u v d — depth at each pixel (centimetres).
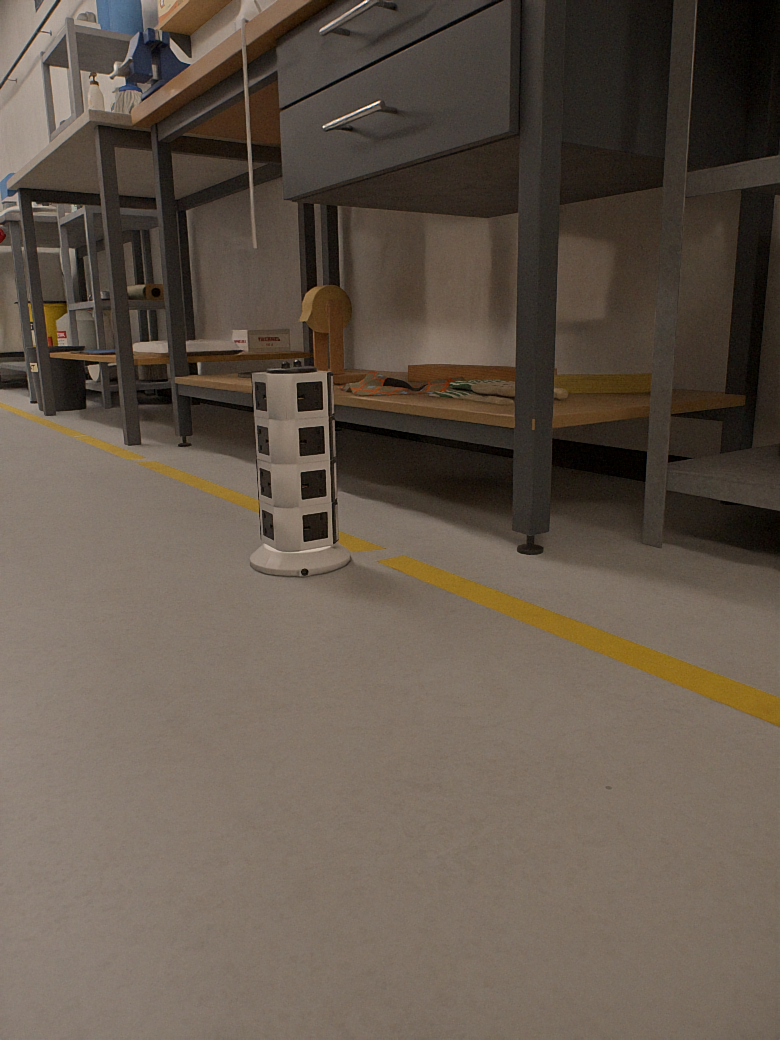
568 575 104.7
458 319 207.1
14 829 53.0
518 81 101.9
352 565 110.8
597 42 108.1
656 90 116.4
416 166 122.8
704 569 106.2
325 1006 38.7
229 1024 37.8
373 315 238.9
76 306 359.3
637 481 166.0
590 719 66.5
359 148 130.3
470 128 108.3
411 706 69.3
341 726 66.1
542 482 112.2
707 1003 38.5
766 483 102.1
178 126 194.9
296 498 105.7
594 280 168.8
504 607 93.2
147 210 339.2
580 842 50.7
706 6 119.3
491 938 42.9
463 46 107.0
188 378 213.7
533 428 109.2
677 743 62.4
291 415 103.0
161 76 191.2
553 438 185.3
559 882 47.1
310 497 106.8
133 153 245.3
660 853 49.5
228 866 49.0
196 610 94.1
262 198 285.6
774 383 139.7
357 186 139.2
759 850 49.6
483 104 105.6
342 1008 38.6
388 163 124.5
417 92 116.2
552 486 162.4
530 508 112.0
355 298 245.5
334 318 176.7
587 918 44.2
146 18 349.3
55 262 481.5
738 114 128.4
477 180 135.5
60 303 449.5
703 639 82.8
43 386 316.3
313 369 105.2
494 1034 37.0
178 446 227.8
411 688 72.8
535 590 99.0
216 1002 39.1
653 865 48.4
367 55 124.8
